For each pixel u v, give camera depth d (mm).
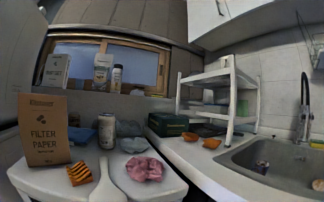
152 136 494
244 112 508
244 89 621
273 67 411
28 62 233
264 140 364
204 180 187
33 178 68
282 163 234
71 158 204
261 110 494
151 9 778
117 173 206
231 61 348
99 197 112
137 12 728
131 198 138
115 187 151
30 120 110
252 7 271
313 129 147
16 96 178
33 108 118
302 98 208
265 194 81
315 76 142
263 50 461
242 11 331
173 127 470
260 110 500
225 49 767
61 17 451
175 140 429
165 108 719
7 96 117
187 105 792
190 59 954
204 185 183
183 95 920
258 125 499
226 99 763
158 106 698
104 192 128
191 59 954
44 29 272
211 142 332
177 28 891
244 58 610
